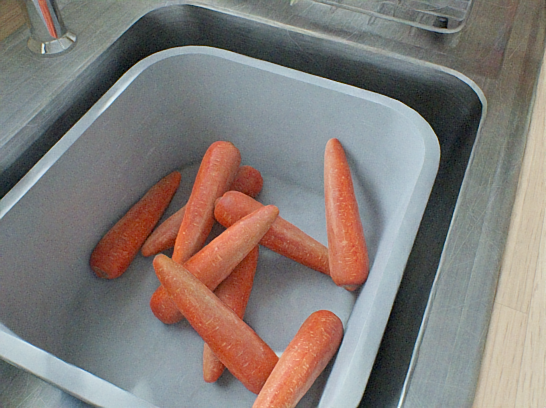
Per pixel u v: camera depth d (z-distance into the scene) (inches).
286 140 22.92
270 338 19.88
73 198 19.05
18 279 17.52
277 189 24.42
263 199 24.04
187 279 17.33
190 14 22.77
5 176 17.61
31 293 18.25
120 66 21.52
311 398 18.51
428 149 18.26
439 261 14.62
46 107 18.42
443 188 20.96
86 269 20.85
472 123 19.34
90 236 20.53
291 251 20.50
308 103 21.08
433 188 22.67
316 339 17.89
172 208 23.68
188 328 20.10
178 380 18.86
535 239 15.01
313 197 24.14
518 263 14.51
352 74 21.55
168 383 18.79
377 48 20.41
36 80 19.02
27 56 19.89
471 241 14.83
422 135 18.69
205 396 18.52
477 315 13.35
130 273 21.57
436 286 13.98
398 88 21.10
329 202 20.47
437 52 20.28
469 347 12.82
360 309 17.08
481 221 15.27
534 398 12.23
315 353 17.46
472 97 19.32
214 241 19.34
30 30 19.39
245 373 17.49
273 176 24.77
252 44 22.60
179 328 20.10
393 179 20.85
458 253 14.58
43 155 18.96
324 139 21.99
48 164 17.67
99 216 20.72
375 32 21.48
